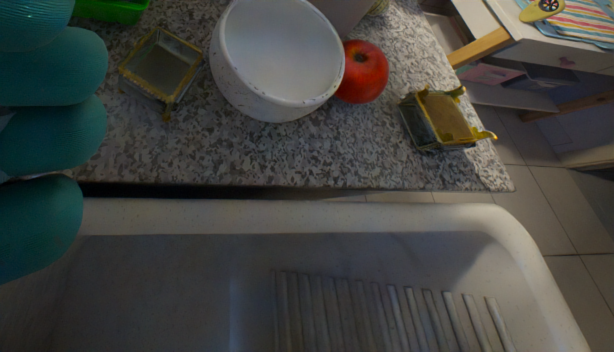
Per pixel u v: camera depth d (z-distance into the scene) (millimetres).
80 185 326
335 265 354
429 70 376
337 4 282
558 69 1333
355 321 318
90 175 210
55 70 54
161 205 212
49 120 62
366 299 320
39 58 54
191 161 234
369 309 315
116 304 369
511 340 244
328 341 323
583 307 1045
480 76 1299
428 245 303
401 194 1120
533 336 240
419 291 296
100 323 356
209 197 516
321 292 348
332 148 274
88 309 360
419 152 296
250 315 389
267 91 275
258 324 380
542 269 257
